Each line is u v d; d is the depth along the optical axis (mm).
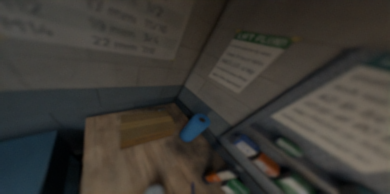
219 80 634
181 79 852
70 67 419
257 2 445
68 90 482
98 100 606
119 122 675
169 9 437
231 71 568
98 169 446
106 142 548
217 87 656
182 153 622
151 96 825
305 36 354
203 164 603
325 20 319
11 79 362
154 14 424
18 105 429
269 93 451
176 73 766
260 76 469
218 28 601
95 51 420
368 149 277
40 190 369
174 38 547
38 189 369
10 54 319
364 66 268
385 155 261
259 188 513
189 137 652
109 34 401
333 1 305
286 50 394
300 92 362
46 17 300
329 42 319
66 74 431
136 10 387
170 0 415
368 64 263
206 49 687
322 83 323
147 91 757
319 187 354
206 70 709
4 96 386
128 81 609
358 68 274
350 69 284
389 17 250
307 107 353
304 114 360
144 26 438
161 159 558
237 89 554
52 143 494
